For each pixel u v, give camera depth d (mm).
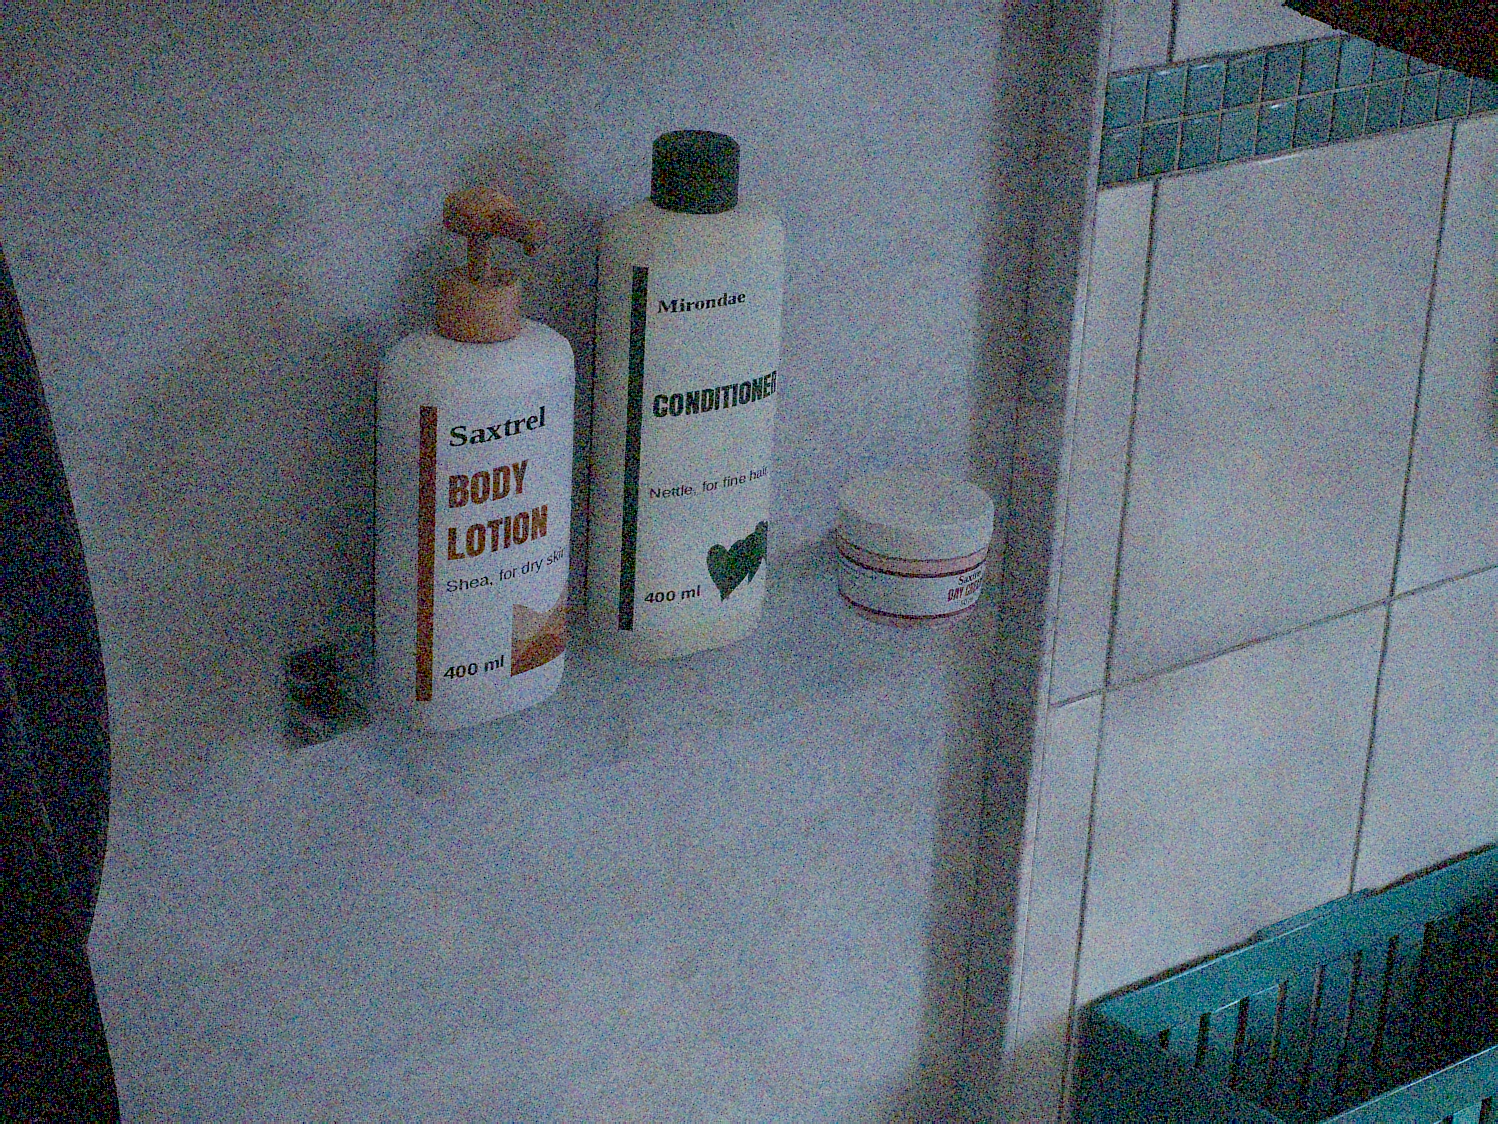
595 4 1320
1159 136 1505
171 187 1227
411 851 1408
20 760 1132
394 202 1291
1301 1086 1829
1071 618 1577
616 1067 1529
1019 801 1604
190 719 1313
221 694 1318
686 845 1509
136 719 1296
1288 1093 1801
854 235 1449
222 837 1342
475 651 1287
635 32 1337
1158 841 1676
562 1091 1512
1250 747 1698
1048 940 1647
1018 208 1506
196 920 1348
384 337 1310
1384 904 1798
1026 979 1646
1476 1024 1921
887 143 1443
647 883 1502
